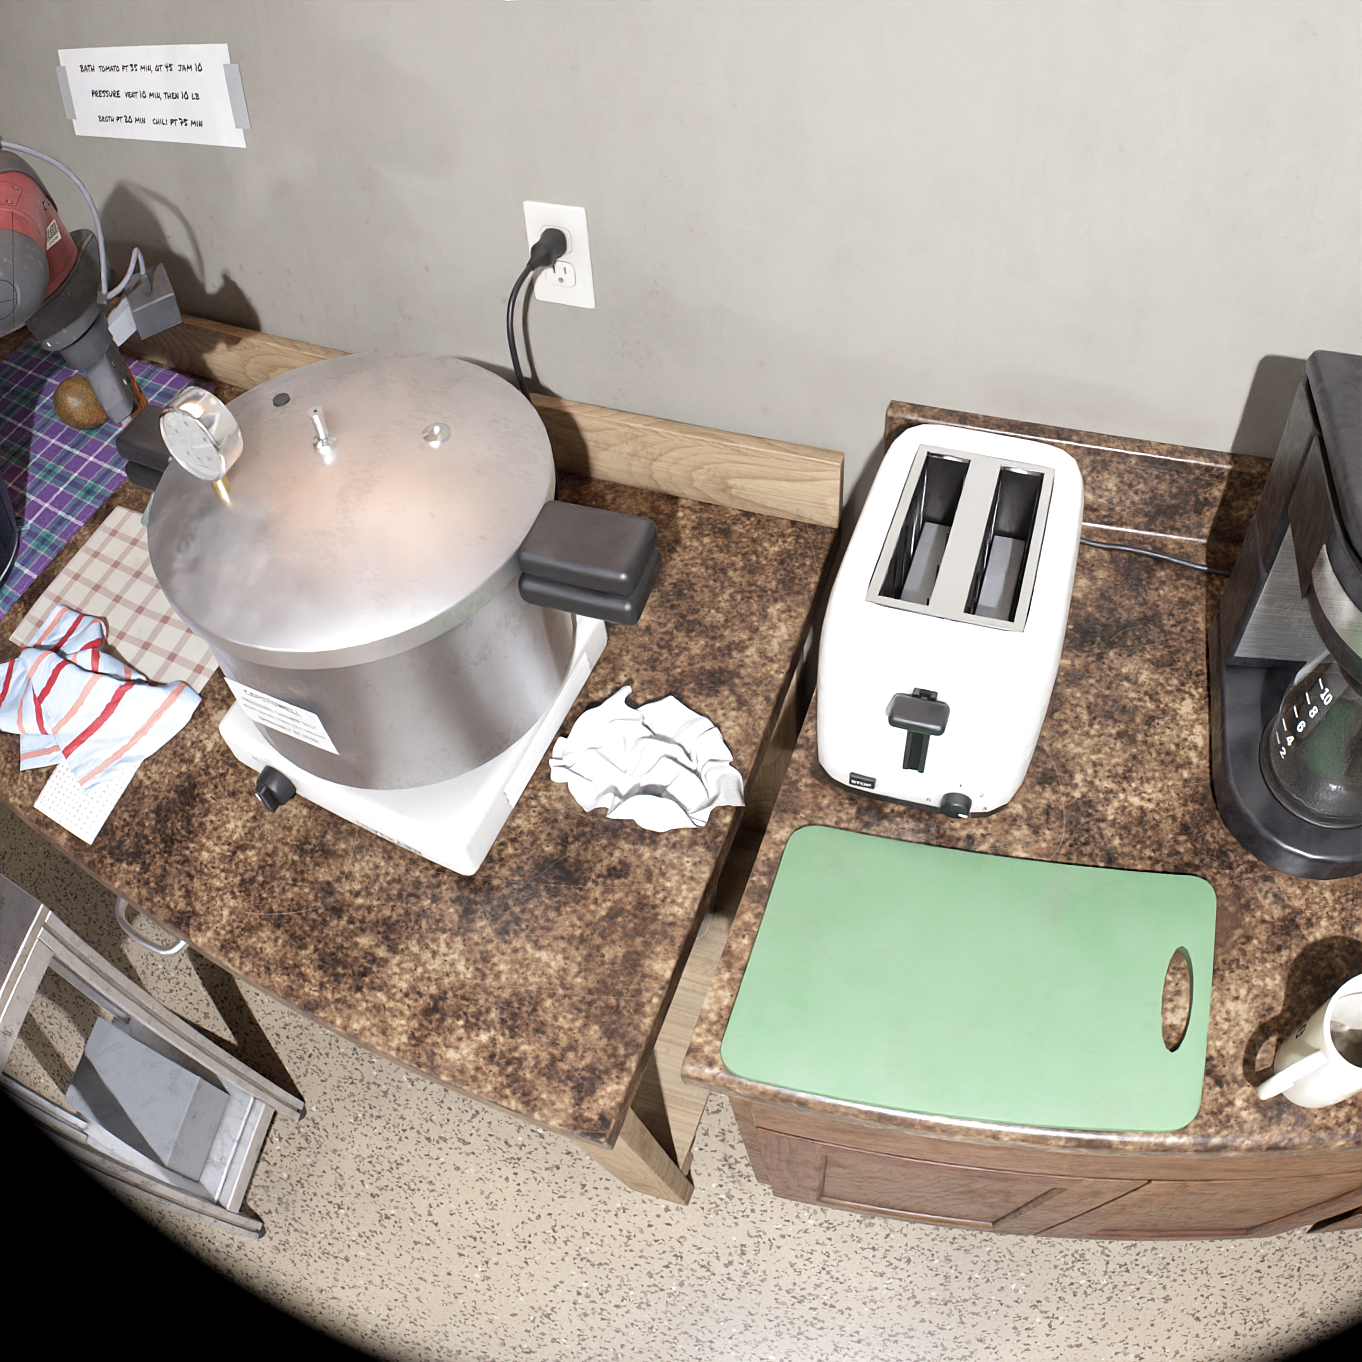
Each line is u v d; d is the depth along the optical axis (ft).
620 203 3.198
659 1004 2.078
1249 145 2.606
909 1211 2.971
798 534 3.517
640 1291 2.924
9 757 2.288
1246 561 2.584
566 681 2.726
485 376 2.632
